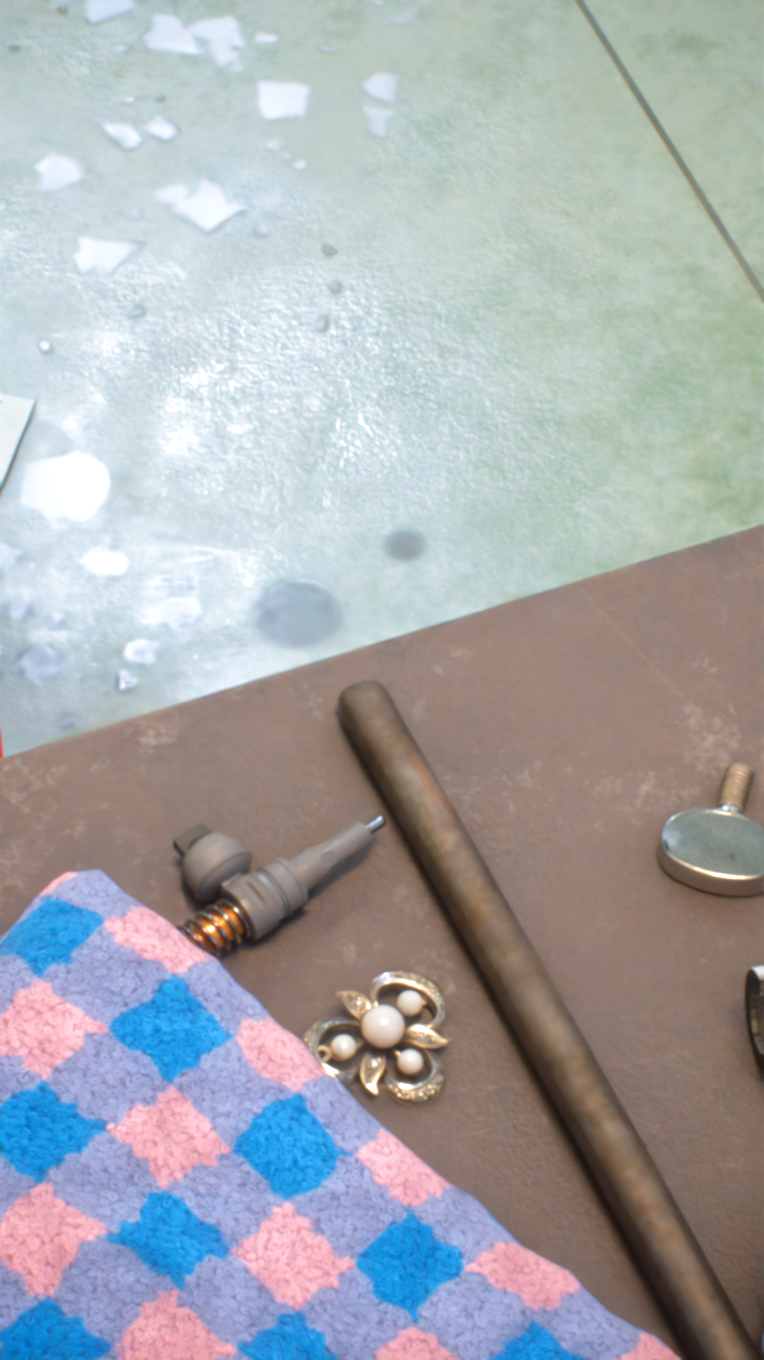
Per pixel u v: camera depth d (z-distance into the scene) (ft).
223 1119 2.353
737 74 6.413
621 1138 2.392
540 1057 2.436
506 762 2.603
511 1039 2.478
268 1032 2.398
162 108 6.317
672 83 6.394
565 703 2.633
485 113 6.337
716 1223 2.406
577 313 6.090
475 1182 2.416
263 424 5.934
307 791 2.583
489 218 6.201
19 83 6.339
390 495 5.863
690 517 5.860
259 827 2.565
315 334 6.044
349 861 2.552
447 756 2.604
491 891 2.498
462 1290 2.316
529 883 2.547
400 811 2.547
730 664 2.658
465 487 5.877
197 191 6.206
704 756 2.612
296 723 2.615
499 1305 2.311
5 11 6.436
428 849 2.523
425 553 5.801
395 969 2.505
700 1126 2.446
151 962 2.398
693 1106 2.454
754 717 2.632
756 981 2.445
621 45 6.441
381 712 2.579
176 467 5.879
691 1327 2.323
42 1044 2.361
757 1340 2.359
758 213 6.230
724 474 5.912
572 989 2.501
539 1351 2.291
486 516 5.846
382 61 6.398
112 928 2.409
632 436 5.948
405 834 2.566
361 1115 2.389
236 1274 2.294
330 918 2.526
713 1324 2.317
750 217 6.225
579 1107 2.409
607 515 5.856
